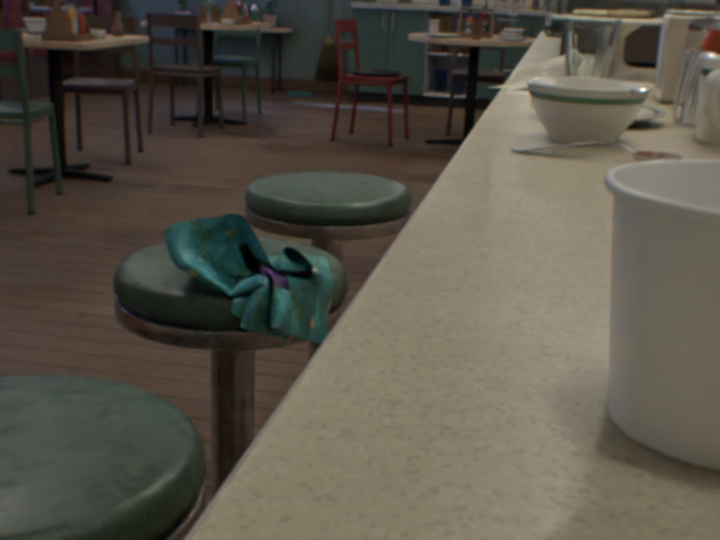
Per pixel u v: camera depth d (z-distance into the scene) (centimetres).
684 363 34.7
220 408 150.3
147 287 134.4
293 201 190.5
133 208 467.5
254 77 981.4
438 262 60.3
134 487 81.3
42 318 315.4
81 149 612.4
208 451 231.4
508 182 85.9
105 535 76.9
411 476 34.0
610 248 65.2
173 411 95.9
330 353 44.9
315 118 794.9
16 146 618.6
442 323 49.5
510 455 35.8
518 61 869.0
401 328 48.6
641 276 35.4
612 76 193.4
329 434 36.9
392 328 48.5
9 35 425.7
